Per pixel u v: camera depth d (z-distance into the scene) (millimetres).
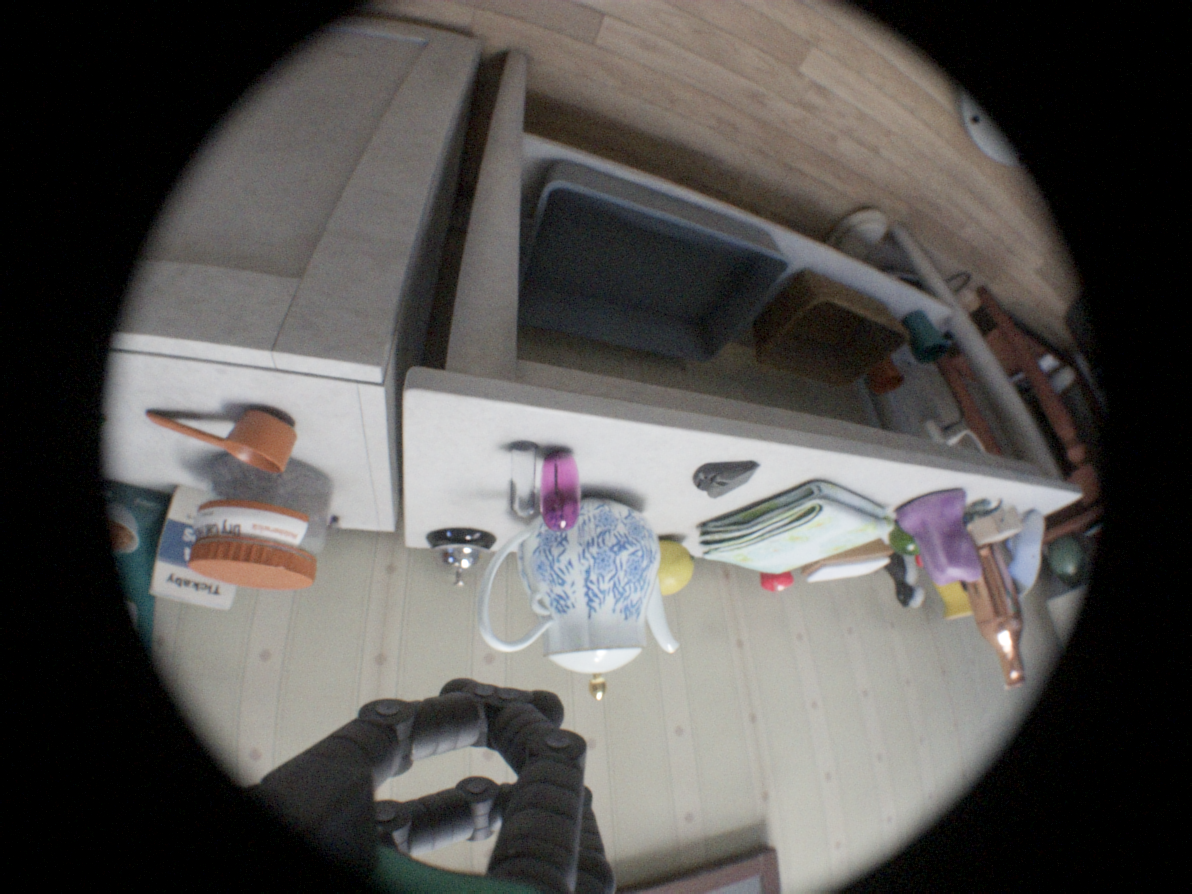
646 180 629
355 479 418
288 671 448
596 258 742
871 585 847
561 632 382
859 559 659
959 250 1148
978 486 535
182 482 397
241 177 326
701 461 396
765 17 668
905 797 640
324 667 465
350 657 480
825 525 464
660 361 931
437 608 544
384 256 332
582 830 129
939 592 831
